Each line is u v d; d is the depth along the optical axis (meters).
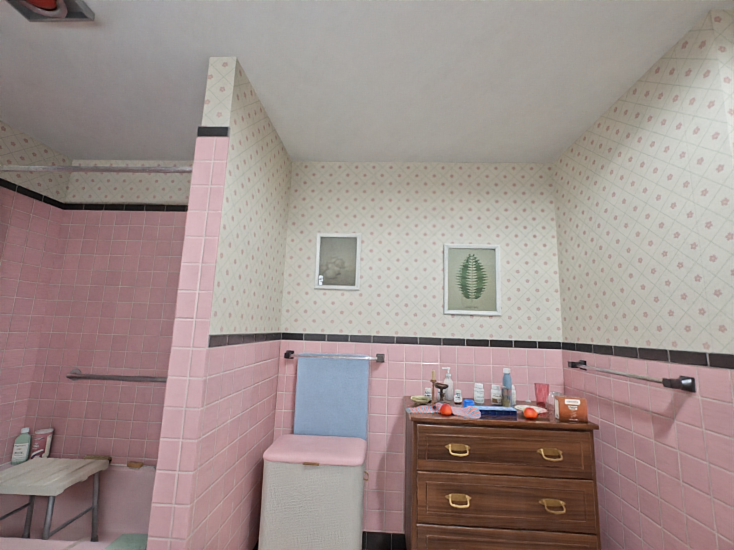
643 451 1.330
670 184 1.245
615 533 1.475
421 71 1.412
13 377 1.955
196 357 1.169
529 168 2.136
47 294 2.141
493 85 1.479
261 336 1.695
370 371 1.975
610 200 1.574
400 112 1.684
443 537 1.398
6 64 1.449
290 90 1.552
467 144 1.952
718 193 1.065
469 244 2.041
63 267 2.169
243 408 1.506
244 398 1.514
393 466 1.886
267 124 1.738
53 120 1.848
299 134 1.906
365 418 1.870
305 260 2.109
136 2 1.147
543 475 1.419
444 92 1.532
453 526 1.407
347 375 1.913
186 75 1.479
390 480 1.876
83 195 2.253
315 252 2.114
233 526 1.432
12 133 1.924
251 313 1.589
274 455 1.533
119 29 1.256
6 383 1.919
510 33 1.219
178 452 1.121
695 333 1.131
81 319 2.108
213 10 1.167
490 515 1.404
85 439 1.989
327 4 1.132
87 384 2.041
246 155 1.487
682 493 1.156
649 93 1.356
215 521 1.271
